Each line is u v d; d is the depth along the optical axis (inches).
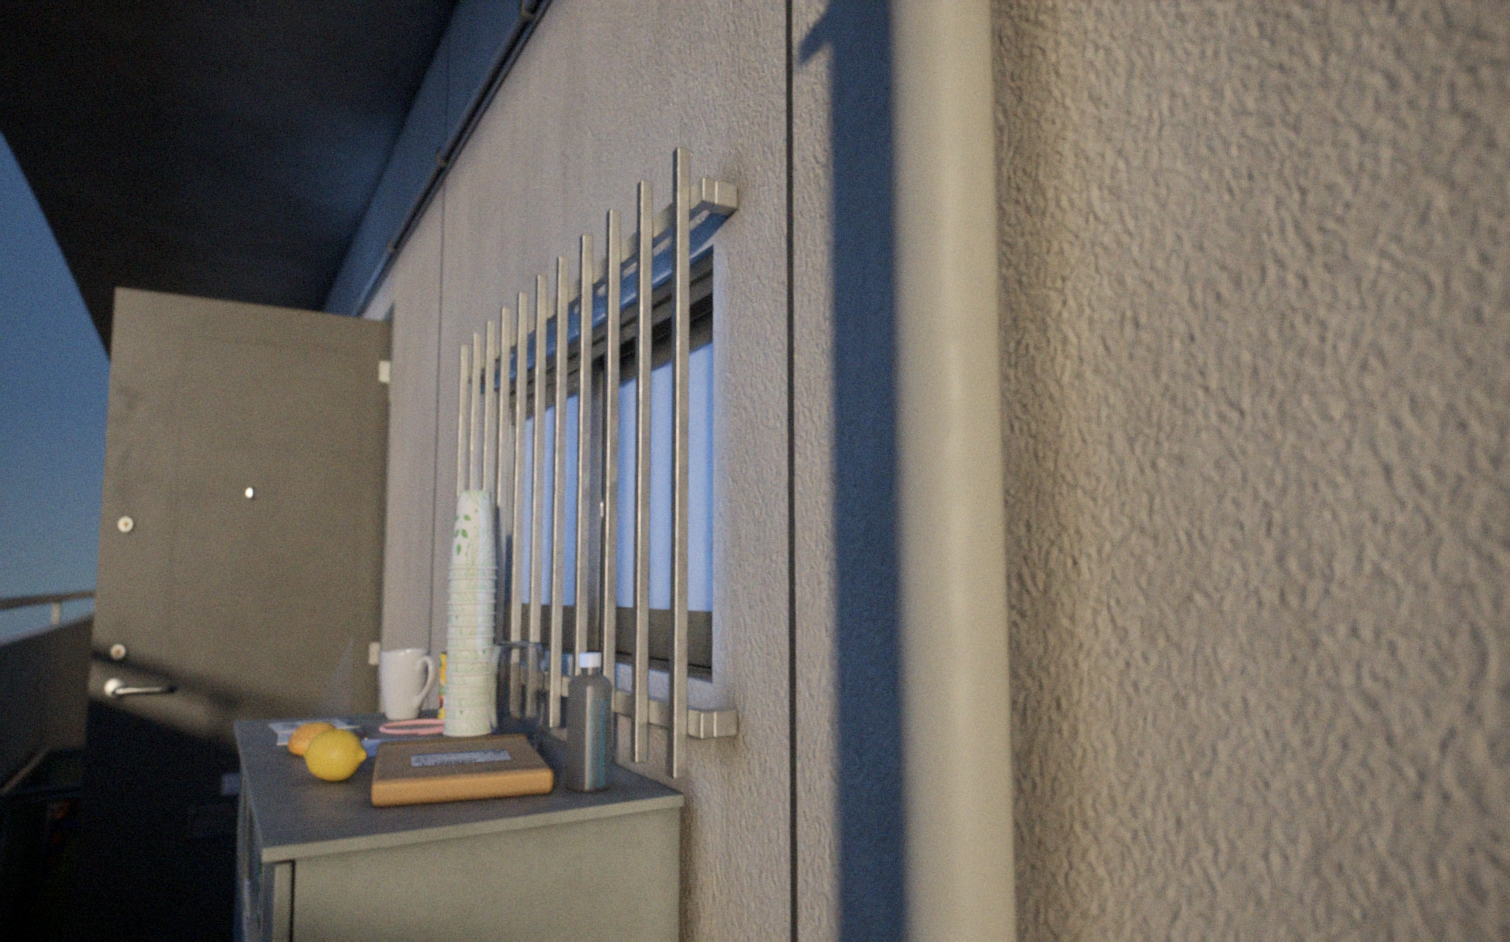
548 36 68.17
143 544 106.77
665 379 54.53
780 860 36.37
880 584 31.79
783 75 39.01
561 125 64.55
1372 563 18.38
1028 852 25.67
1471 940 16.87
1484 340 16.96
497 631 64.39
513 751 46.87
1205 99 22.07
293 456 115.46
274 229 157.93
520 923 38.57
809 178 36.90
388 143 127.28
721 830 40.51
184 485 109.34
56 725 166.19
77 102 115.80
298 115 119.31
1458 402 17.25
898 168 25.66
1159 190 23.07
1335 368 19.19
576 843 40.06
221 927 107.32
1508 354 16.67
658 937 41.62
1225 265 21.45
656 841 41.95
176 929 105.19
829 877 33.55
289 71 108.91
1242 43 21.30
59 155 130.16
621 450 59.87
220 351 112.40
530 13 71.16
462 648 59.16
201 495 110.13
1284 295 20.20
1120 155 24.14
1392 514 18.11
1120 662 23.41
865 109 33.88
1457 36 17.65
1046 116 26.38
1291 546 19.82
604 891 40.52
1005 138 27.73
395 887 36.22
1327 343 19.35
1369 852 18.18
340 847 34.99
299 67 108.09
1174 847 21.84
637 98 52.81
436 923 36.88
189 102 115.60
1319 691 19.15
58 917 138.87
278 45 103.53
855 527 33.16
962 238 24.59
